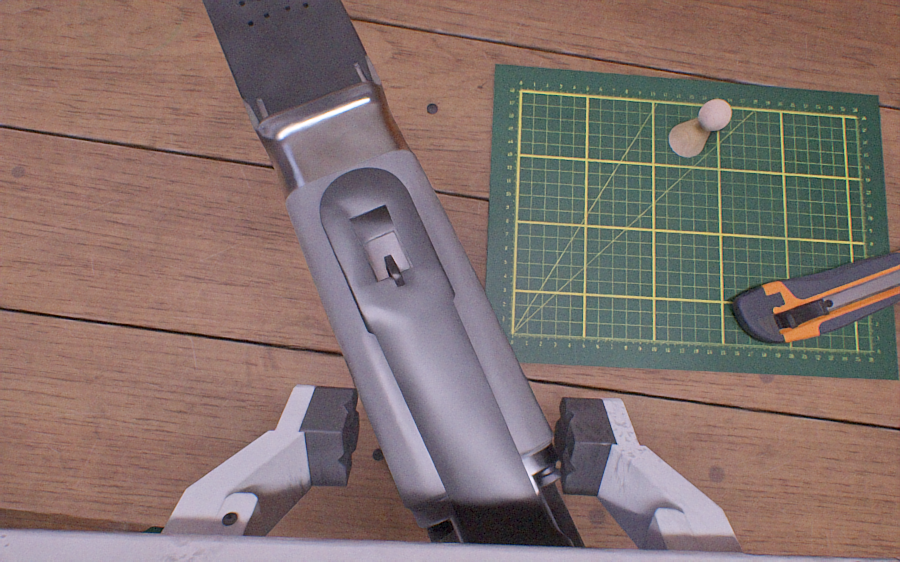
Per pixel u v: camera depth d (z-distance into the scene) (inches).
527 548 3.28
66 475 12.93
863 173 15.48
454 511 4.61
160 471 13.09
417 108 14.94
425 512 4.65
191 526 3.55
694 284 14.63
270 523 4.38
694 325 14.46
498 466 4.45
